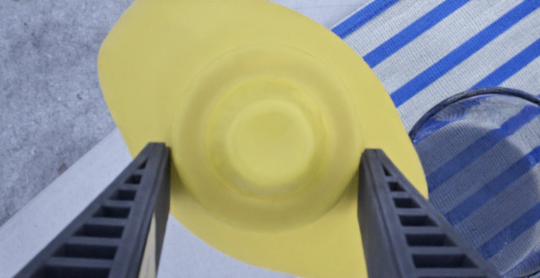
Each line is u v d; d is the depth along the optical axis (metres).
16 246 0.477
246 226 0.233
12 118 1.224
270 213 0.233
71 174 0.489
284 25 0.255
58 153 1.220
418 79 0.503
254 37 0.250
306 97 0.223
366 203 0.229
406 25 0.508
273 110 0.214
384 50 0.505
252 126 0.214
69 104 1.233
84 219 0.195
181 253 0.482
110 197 0.208
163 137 0.248
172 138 0.233
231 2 0.260
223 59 0.234
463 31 0.510
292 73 0.234
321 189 0.234
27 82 1.235
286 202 0.233
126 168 0.225
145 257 0.189
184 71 0.250
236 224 0.232
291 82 0.233
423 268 0.189
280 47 0.235
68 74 1.240
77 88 1.238
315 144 0.216
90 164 0.489
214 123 0.226
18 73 1.236
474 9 0.512
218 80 0.233
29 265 0.172
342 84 0.236
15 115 1.225
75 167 0.491
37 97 1.232
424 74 0.504
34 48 1.244
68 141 1.224
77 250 0.184
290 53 0.235
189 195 0.233
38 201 0.486
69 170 0.492
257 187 0.214
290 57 0.235
